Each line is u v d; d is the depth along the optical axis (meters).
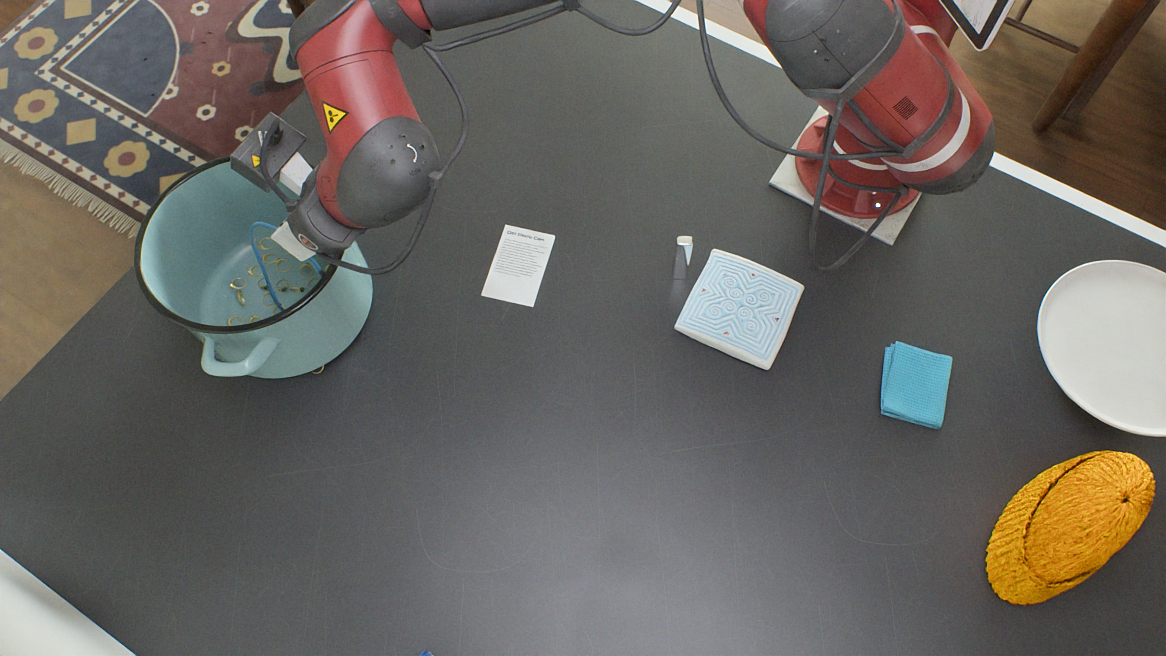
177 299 1.235
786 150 0.876
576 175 1.432
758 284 1.320
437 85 1.511
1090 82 2.235
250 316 1.320
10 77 2.415
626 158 1.446
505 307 1.329
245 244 1.363
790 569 1.164
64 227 2.220
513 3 0.785
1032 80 2.424
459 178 1.429
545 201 1.410
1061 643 1.124
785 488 1.210
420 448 1.234
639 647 1.122
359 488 1.210
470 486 1.211
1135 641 1.126
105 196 2.256
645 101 1.497
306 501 1.202
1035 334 1.310
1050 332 1.199
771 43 0.738
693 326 1.287
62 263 2.175
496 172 1.434
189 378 1.279
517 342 1.304
